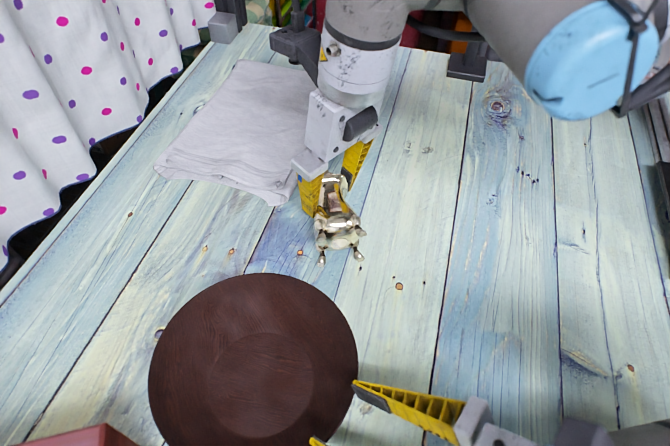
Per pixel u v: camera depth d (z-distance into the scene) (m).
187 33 0.752
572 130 0.647
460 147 0.623
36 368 0.427
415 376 0.426
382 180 0.582
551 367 0.432
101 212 0.545
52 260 0.502
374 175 0.588
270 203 0.554
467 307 0.471
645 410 0.409
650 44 0.231
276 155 0.597
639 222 0.543
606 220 0.545
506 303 0.474
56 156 0.535
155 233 0.526
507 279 0.492
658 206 0.559
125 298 0.473
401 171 0.593
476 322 0.461
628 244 0.523
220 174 0.569
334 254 0.511
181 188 0.571
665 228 0.538
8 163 0.471
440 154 0.613
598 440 0.172
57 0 0.491
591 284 0.489
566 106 0.252
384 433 0.394
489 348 0.443
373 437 0.392
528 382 0.423
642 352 0.442
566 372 0.429
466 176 0.588
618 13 0.225
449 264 0.504
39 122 0.498
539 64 0.245
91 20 0.524
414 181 0.582
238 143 0.600
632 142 0.632
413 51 0.771
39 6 0.483
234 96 0.674
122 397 0.411
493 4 0.279
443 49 2.087
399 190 0.572
